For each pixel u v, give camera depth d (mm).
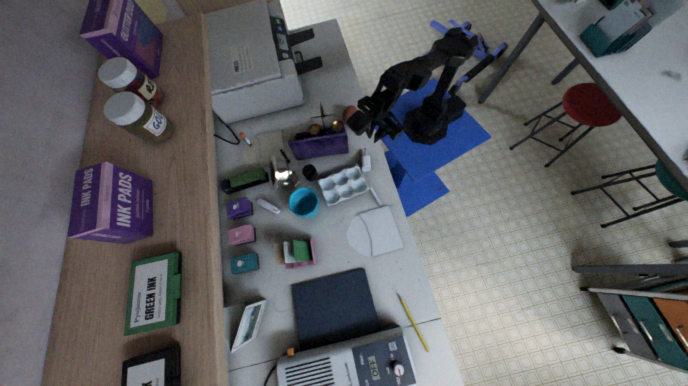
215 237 351
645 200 1535
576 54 1083
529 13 2168
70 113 418
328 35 1047
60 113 402
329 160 837
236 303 704
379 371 550
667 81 972
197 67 461
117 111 339
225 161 876
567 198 1584
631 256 1435
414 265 694
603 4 1138
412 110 1087
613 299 1224
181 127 414
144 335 304
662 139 893
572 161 1666
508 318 1386
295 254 634
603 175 1600
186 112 424
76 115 428
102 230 287
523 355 1321
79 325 316
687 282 1134
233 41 835
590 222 1521
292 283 708
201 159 387
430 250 1554
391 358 556
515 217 1574
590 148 1686
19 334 292
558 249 1485
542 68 1952
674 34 1046
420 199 1663
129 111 337
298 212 750
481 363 1326
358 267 706
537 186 1630
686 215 1483
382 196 774
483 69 2004
